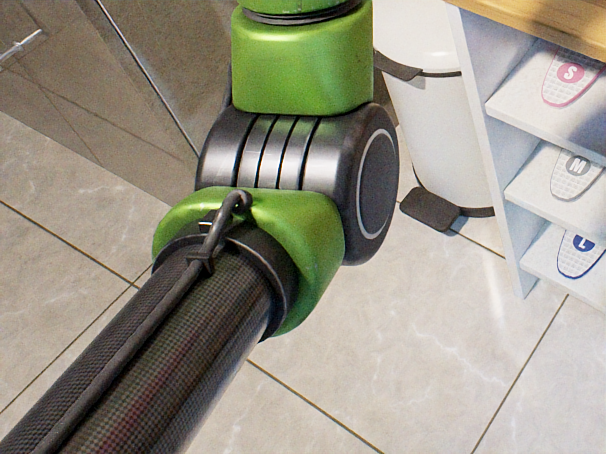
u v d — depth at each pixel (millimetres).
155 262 458
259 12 508
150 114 1071
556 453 1126
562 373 1193
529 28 788
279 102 519
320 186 499
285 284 453
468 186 1320
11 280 1401
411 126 1261
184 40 1065
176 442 376
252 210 455
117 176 1521
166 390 377
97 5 957
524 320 1251
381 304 1293
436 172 1319
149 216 1454
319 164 502
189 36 1070
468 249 1341
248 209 455
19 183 1535
